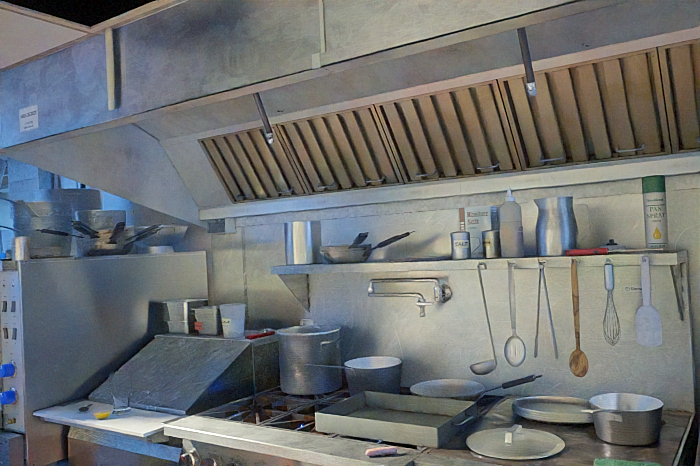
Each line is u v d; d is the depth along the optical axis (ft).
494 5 4.257
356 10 4.890
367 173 8.588
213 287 10.867
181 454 7.225
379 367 7.325
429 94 7.398
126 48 6.506
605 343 6.714
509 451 5.315
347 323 8.608
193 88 5.772
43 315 8.333
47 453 8.275
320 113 8.261
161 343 9.326
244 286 10.443
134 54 6.434
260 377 8.536
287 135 8.831
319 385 7.835
